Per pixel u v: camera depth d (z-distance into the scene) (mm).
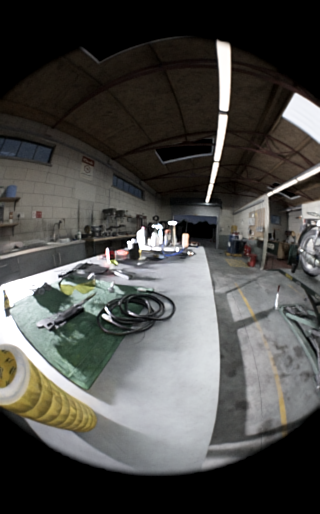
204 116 1487
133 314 265
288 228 5165
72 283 417
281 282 2095
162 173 4591
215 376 117
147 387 108
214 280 2587
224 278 2674
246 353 740
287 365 361
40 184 1309
